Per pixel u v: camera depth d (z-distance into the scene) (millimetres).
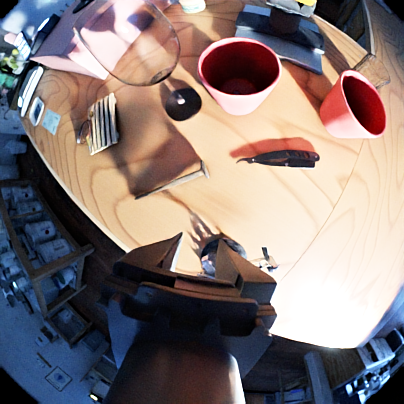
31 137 390
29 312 1216
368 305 212
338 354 844
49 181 1723
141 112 280
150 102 274
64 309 1962
